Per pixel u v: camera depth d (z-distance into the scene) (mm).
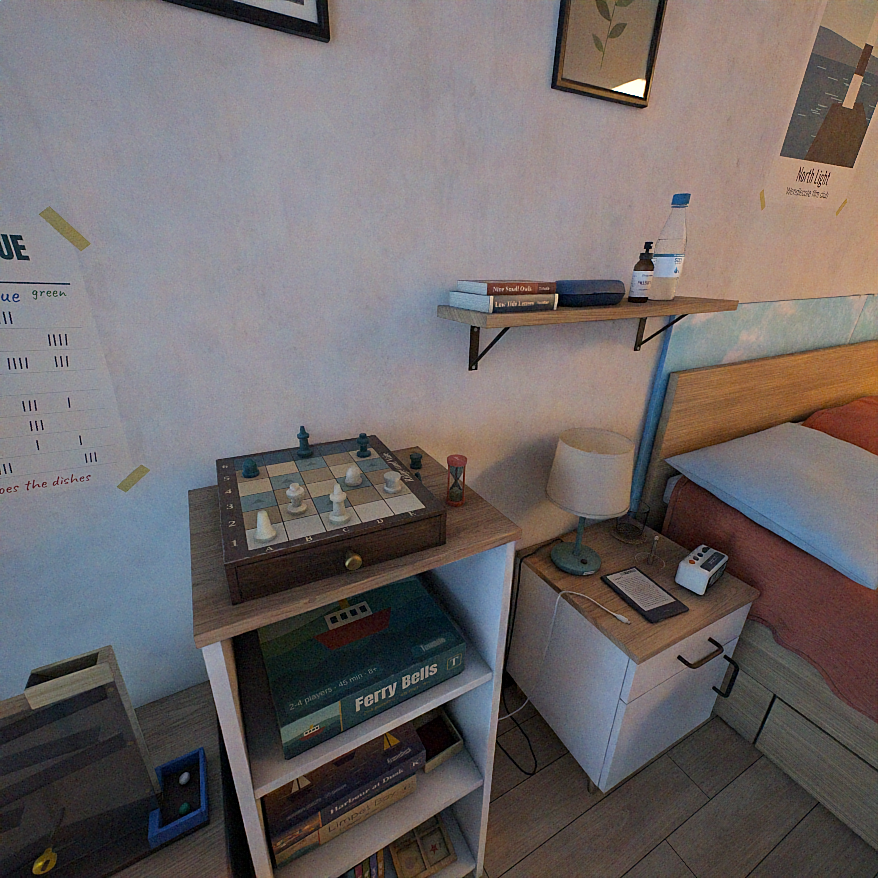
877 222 1484
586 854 1044
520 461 1102
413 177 738
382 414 869
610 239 983
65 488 663
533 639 1208
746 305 1280
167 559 772
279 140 634
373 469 681
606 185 927
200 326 669
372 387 838
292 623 749
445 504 699
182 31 552
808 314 1457
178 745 766
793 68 1058
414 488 627
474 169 782
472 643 804
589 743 1075
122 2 522
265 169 638
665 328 1072
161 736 780
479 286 741
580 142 862
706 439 1382
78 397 630
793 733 1162
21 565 673
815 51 1070
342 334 774
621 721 968
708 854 1053
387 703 675
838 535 973
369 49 648
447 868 969
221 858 628
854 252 1487
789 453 1228
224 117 598
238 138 612
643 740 1068
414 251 783
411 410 897
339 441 783
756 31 968
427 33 675
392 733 835
